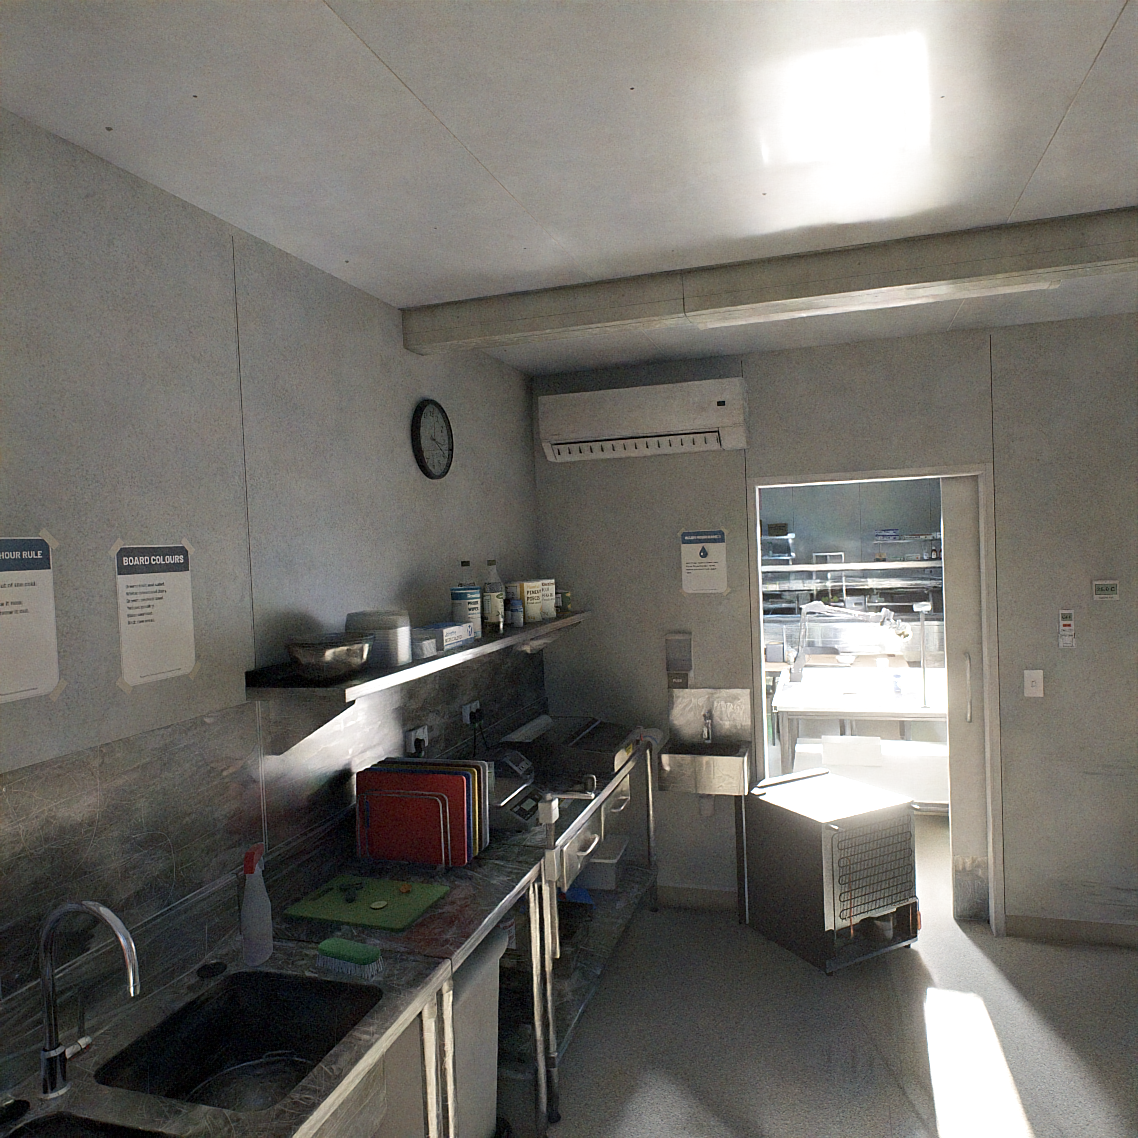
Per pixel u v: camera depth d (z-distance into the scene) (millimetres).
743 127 1786
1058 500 3634
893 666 6799
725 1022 3195
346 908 2196
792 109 1719
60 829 1657
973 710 3884
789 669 6550
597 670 4295
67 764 1676
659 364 4131
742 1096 2769
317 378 2533
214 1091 1772
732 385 3804
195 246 2061
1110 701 3608
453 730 3342
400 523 2989
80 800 1702
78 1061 1605
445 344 3023
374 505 2824
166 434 1953
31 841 1597
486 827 2590
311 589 2472
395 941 2025
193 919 1955
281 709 2257
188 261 2037
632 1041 3099
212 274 2115
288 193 2017
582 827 2912
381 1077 1781
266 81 1538
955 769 3918
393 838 2508
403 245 2395
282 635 2337
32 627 1611
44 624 1636
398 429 2995
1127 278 3025
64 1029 1627
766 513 14435
